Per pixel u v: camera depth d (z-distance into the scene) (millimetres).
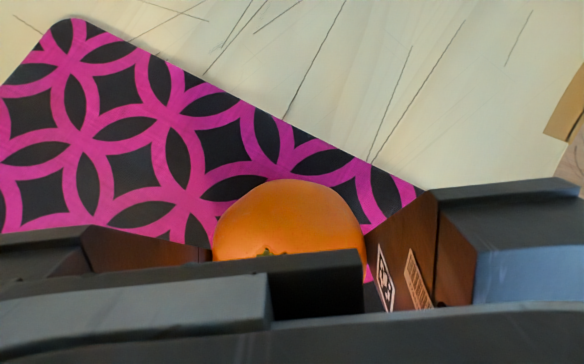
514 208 61
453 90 195
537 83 193
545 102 191
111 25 217
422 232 74
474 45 200
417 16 207
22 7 223
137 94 201
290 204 134
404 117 194
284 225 131
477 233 56
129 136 196
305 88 201
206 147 192
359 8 210
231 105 197
